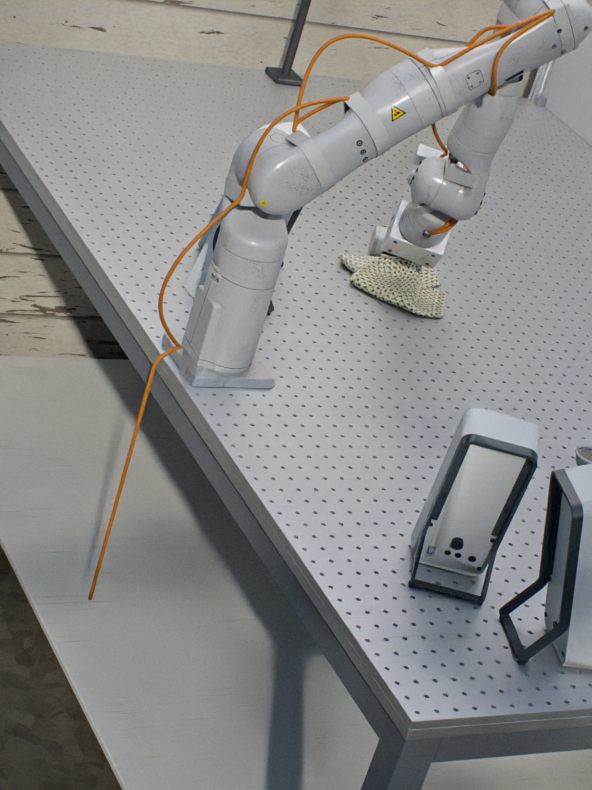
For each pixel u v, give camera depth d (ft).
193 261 9.895
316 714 10.578
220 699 10.463
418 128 8.499
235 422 8.572
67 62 11.873
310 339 9.486
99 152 10.792
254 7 12.771
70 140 10.828
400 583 7.801
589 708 7.402
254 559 11.738
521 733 7.373
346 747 10.399
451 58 8.381
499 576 8.053
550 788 10.573
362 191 11.352
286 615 11.317
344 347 9.511
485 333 10.100
